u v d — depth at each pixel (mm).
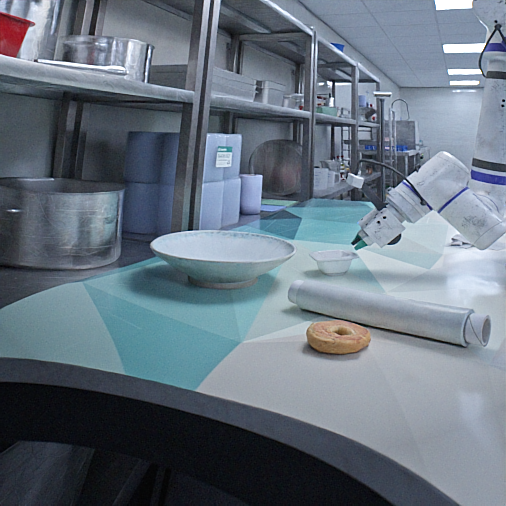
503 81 1205
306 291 792
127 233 1536
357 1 4269
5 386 588
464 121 10846
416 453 448
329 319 755
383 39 5916
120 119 1955
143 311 738
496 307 791
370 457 445
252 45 3188
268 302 838
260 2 2060
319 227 1621
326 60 3842
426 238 1462
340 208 2067
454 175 1093
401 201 1080
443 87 11201
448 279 998
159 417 520
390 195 1110
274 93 2290
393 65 8053
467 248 1310
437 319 648
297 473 468
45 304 724
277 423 473
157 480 1193
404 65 8017
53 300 743
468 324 625
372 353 611
